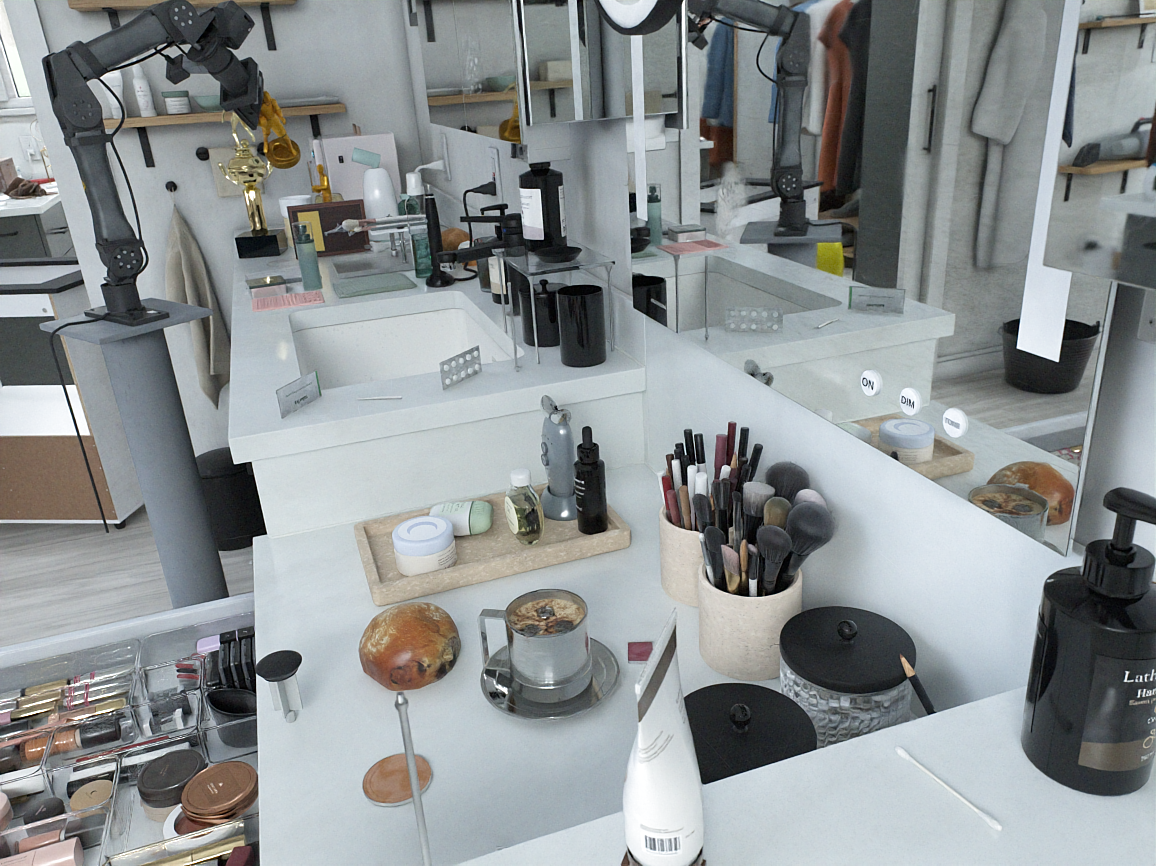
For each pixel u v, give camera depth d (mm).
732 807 537
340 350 1780
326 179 2366
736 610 854
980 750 568
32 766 1014
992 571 690
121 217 1714
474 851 713
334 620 1024
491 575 1075
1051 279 566
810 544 807
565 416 1133
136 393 1791
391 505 1255
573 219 1515
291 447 1165
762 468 1010
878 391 753
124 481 2933
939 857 497
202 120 2451
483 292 1776
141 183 2580
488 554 1118
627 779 458
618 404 1315
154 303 1880
